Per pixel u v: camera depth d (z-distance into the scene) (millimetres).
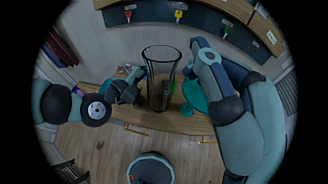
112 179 473
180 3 112
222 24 130
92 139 706
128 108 253
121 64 391
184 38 226
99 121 87
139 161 529
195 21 154
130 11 138
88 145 639
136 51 307
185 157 758
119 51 308
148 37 242
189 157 758
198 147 831
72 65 312
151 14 153
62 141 462
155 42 260
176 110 267
